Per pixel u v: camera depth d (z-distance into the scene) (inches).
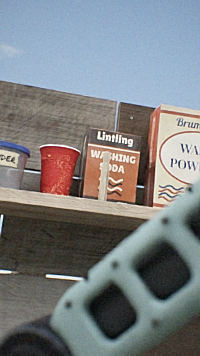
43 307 37.92
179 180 38.04
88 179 36.60
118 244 40.24
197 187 11.70
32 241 38.69
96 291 12.83
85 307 13.09
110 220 35.75
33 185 39.57
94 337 12.77
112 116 42.30
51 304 38.10
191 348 39.97
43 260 38.61
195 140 39.07
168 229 11.94
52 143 40.60
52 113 41.10
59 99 41.48
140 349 12.30
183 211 11.78
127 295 12.39
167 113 38.97
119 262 12.54
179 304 11.73
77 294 13.09
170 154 38.31
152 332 12.06
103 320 13.05
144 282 12.54
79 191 37.38
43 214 35.94
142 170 41.97
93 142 37.30
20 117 40.40
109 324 12.97
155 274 12.41
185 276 12.13
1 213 37.67
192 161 38.64
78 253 39.34
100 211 32.62
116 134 37.94
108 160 35.74
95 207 32.60
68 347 13.21
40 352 13.23
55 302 38.20
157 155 38.04
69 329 13.14
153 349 39.25
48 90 41.41
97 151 37.26
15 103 40.53
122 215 32.93
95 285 12.83
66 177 36.37
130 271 12.39
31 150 40.07
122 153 37.80
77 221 38.20
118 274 12.53
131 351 12.33
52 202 32.00
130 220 34.69
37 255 38.58
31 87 41.11
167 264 12.27
